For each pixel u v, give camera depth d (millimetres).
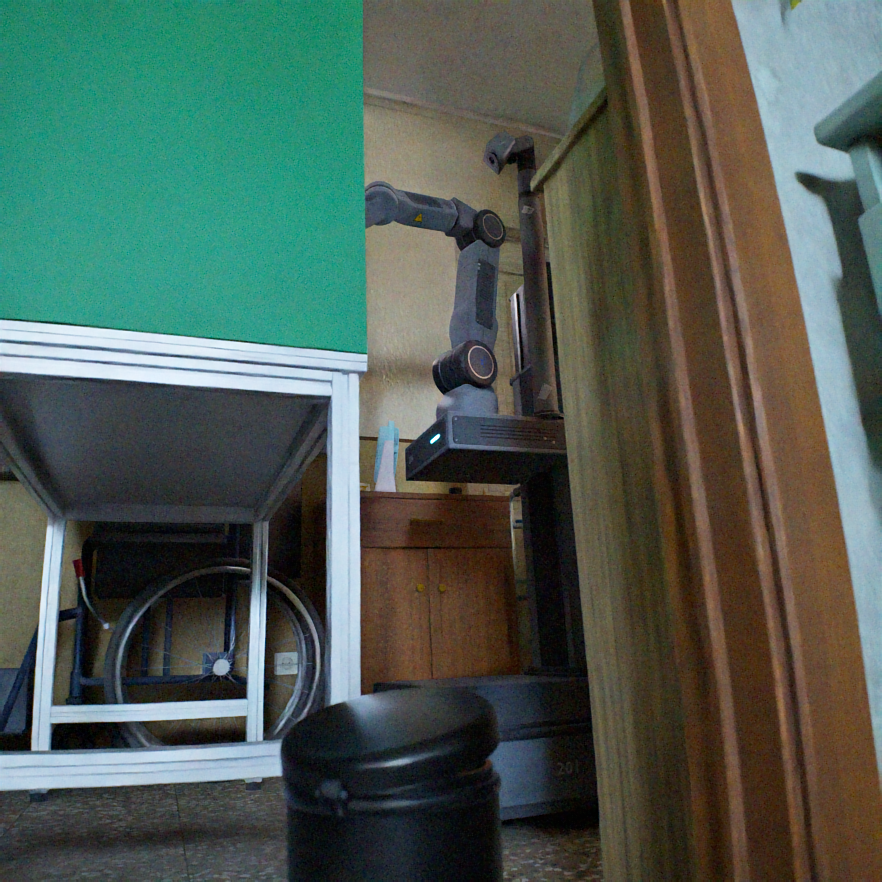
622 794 732
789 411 529
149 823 1451
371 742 536
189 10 1139
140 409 1199
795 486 511
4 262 939
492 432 1494
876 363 599
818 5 730
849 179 658
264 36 1172
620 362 784
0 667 2084
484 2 2692
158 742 2101
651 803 687
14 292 933
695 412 569
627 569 750
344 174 1149
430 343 2877
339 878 506
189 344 997
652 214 618
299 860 532
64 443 1366
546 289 1651
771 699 478
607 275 819
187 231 1036
